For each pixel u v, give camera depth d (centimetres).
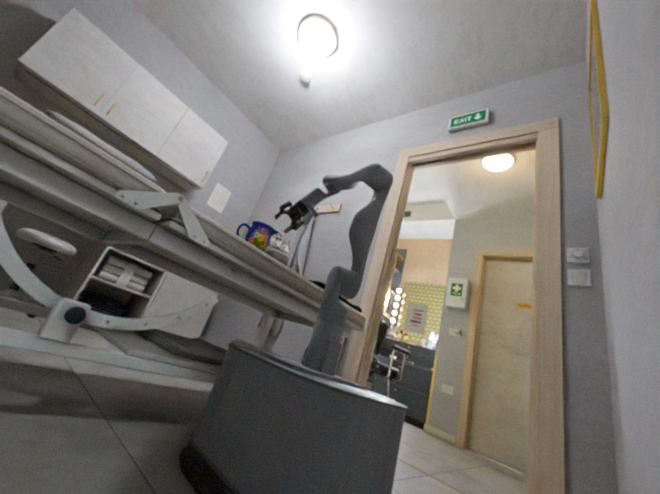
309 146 373.6
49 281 227.8
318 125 346.0
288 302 119.6
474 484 161.6
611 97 92.5
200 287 273.8
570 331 138.7
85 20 224.7
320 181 320.9
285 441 58.4
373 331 203.7
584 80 197.3
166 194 78.6
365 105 298.8
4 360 101.1
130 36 276.5
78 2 247.5
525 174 301.4
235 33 272.6
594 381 126.2
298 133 370.0
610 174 100.8
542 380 135.0
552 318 144.0
